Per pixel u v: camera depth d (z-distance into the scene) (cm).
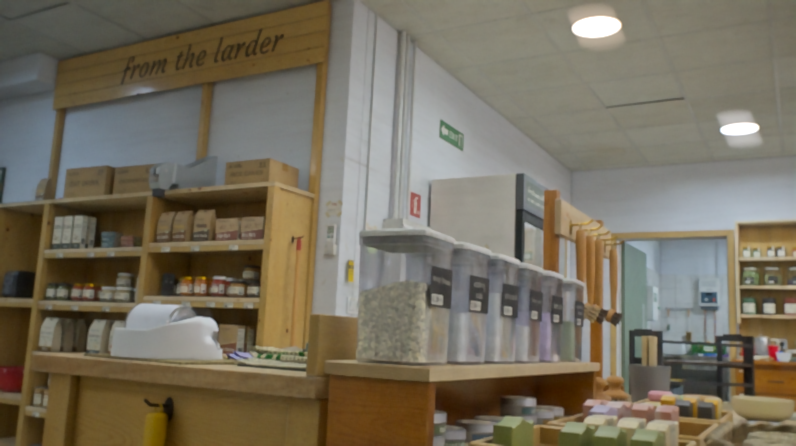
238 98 428.5
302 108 403.2
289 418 106.0
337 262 375.5
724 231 687.0
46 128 516.9
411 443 91.4
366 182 401.9
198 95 445.6
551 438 110.8
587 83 511.5
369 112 407.2
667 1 386.2
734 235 683.4
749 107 545.5
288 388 104.5
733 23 408.2
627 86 515.6
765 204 674.5
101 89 483.1
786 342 644.0
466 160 525.7
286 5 412.5
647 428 94.1
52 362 130.9
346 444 96.0
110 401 127.5
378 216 412.2
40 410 415.1
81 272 460.0
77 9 430.8
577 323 160.5
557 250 183.5
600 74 494.0
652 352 205.6
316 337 103.4
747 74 481.5
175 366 116.0
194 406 117.8
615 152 688.8
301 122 402.0
